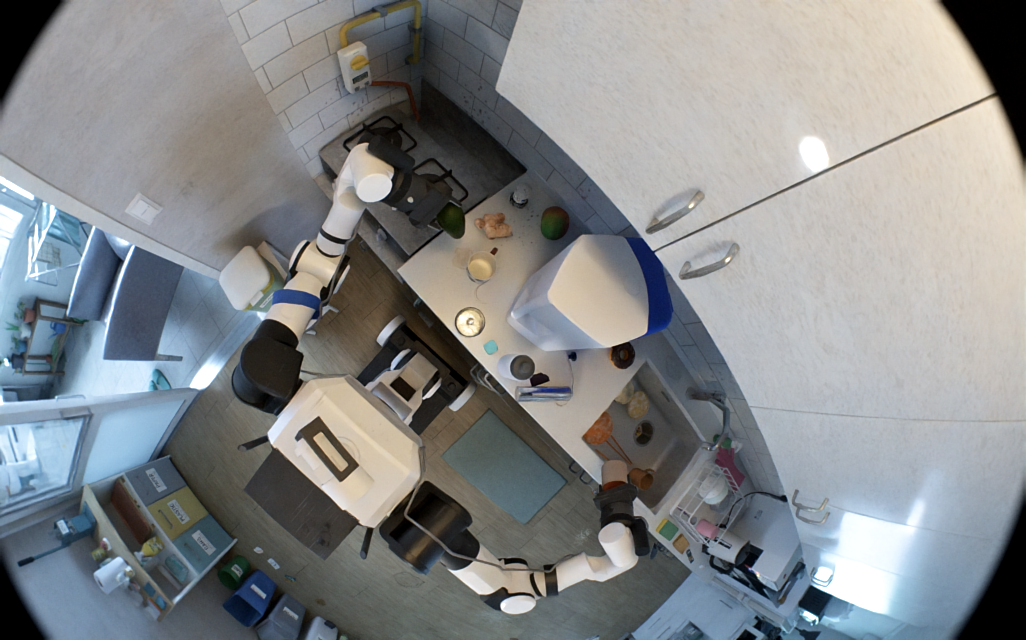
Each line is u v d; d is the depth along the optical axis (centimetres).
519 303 85.4
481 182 118.4
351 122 92.4
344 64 57.6
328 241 56.6
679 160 30.1
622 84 27.4
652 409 129.3
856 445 26.7
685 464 114.2
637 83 25.9
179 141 40.7
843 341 23.8
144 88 20.5
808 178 18.5
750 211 26.9
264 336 43.9
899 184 9.0
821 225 19.7
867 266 16.6
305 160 90.6
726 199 28.6
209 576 104.3
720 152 24.9
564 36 26.3
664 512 105.3
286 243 123.2
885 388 19.0
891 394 18.2
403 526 48.0
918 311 11.7
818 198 18.3
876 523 23.7
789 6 7.2
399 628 150.6
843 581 38.4
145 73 17.9
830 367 27.5
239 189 74.6
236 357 147.7
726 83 18.3
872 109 7.6
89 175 19.5
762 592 104.8
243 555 131.2
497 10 52.2
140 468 90.3
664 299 69.0
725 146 23.9
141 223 44.8
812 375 31.2
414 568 41.2
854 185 13.7
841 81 8.6
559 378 99.4
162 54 18.3
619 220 87.7
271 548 138.4
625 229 88.6
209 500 130.5
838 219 17.4
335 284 61.1
